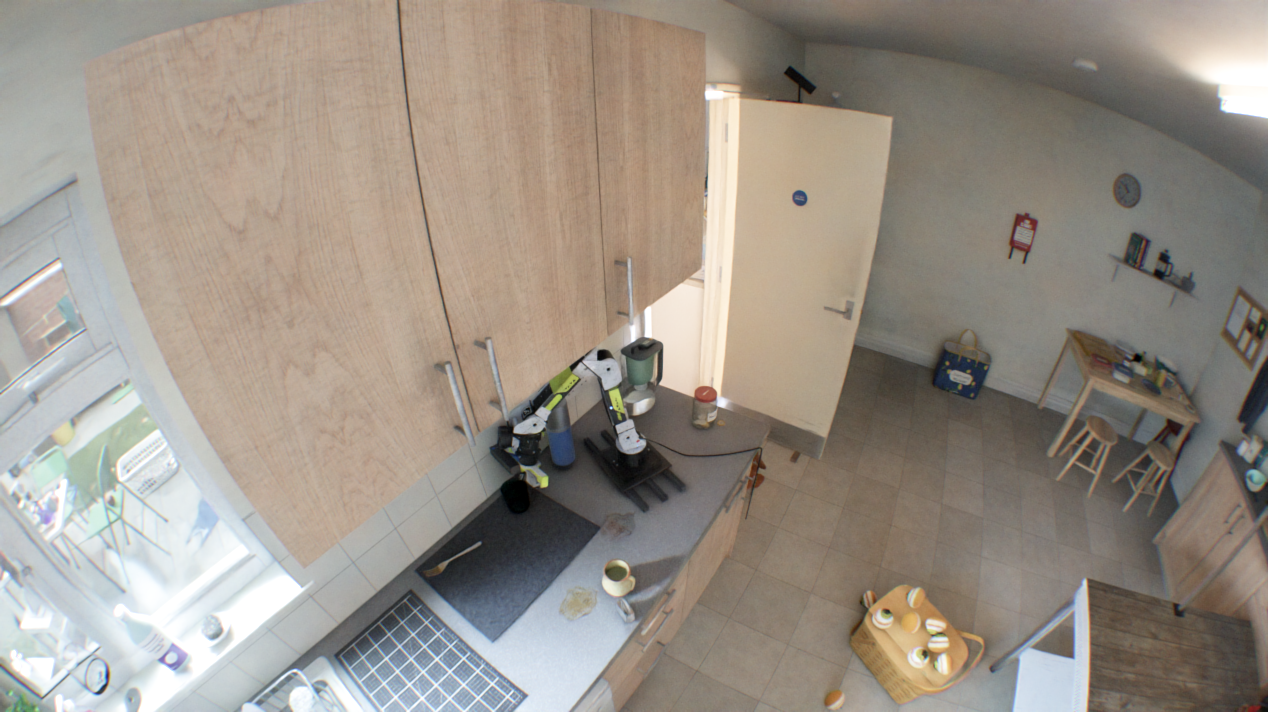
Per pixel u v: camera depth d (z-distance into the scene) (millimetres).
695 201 1249
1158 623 620
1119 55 680
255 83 319
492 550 1160
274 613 732
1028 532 1864
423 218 577
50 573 294
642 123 932
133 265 264
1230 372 1212
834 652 1578
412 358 629
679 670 1597
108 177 212
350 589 933
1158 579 1212
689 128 1106
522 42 602
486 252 694
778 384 2536
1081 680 639
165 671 495
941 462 2455
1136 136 1502
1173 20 277
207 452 589
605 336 1058
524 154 693
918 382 3187
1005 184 2373
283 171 389
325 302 487
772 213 2101
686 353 3027
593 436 1565
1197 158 1162
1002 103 2119
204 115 284
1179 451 1671
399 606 984
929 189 2763
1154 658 531
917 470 2429
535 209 755
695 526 1227
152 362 474
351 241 495
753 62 2079
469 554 1144
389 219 532
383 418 608
